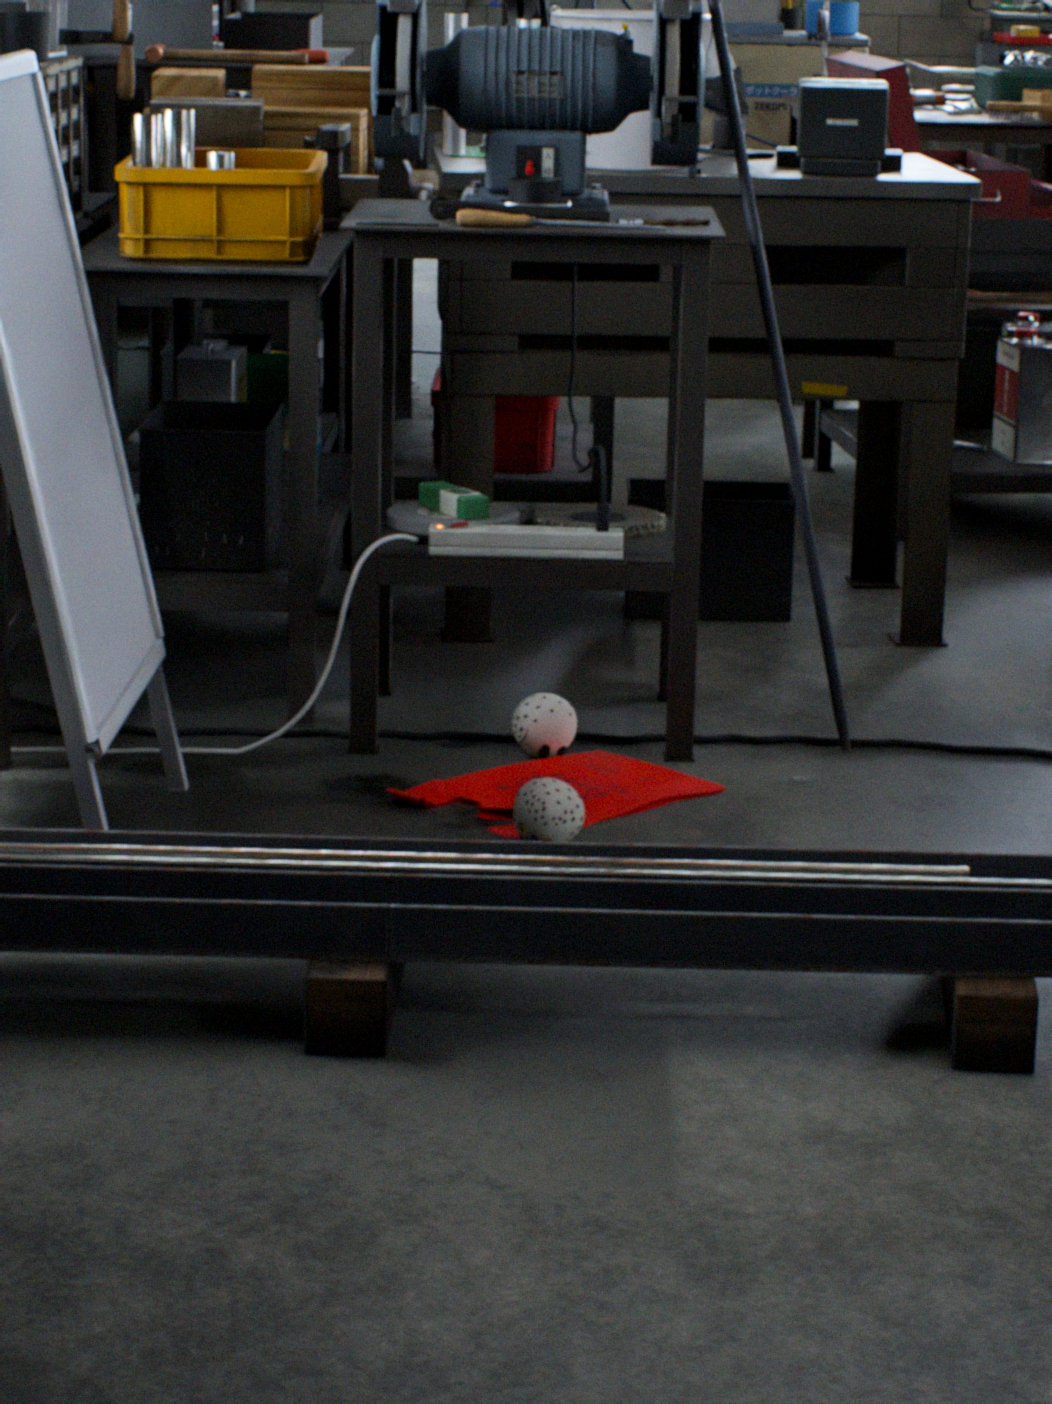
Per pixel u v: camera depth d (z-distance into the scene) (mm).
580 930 3673
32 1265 3070
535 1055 3665
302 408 4981
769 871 3887
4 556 4739
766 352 6169
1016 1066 3637
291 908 3671
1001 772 4927
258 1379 2845
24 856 3859
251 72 6182
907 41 16145
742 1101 3538
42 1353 2885
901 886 3788
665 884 3786
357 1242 3141
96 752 4082
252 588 5055
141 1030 3715
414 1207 3229
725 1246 3152
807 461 7685
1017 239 6604
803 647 5735
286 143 5866
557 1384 2849
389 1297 3019
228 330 7818
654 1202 3256
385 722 5140
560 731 4905
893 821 4646
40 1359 2873
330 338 7137
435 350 9449
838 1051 3701
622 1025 3770
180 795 4693
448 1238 3156
